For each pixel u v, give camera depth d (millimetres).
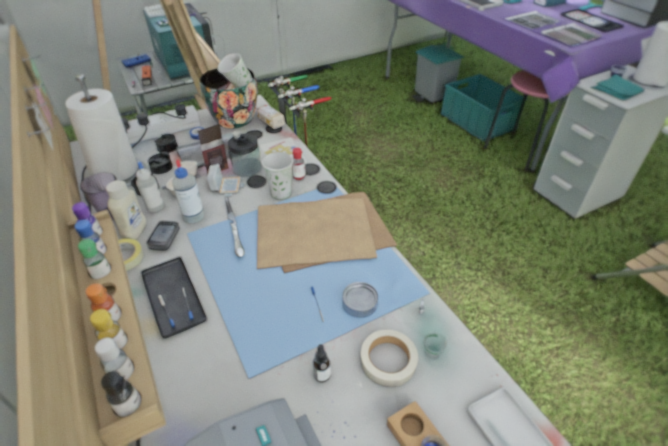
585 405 1559
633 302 1867
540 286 1941
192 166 1260
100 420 636
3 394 884
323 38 3249
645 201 2333
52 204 864
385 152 2681
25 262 570
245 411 680
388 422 758
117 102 2833
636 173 2498
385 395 812
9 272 1157
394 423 750
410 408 768
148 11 2313
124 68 2394
